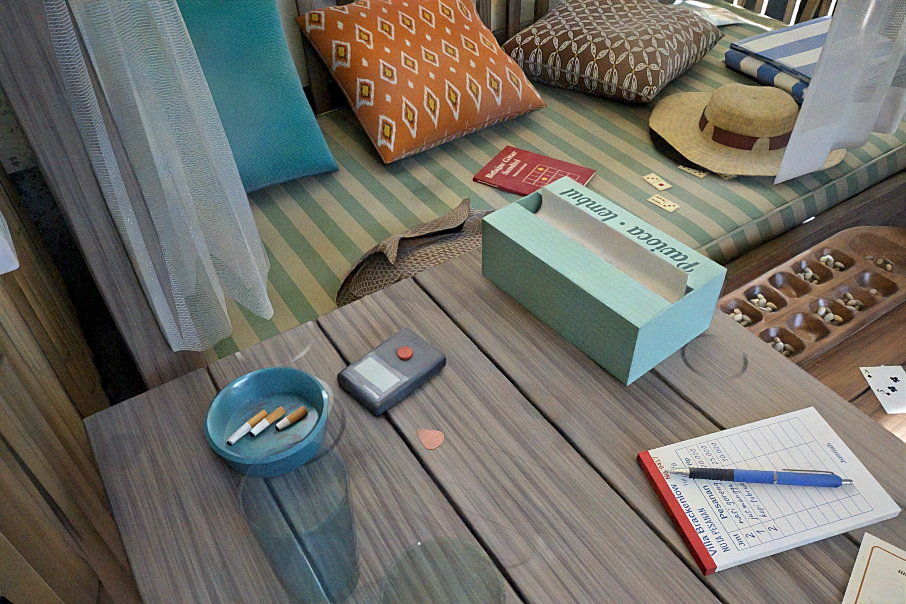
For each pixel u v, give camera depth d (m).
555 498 0.561
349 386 0.636
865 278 1.175
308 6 1.575
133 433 0.622
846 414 0.613
